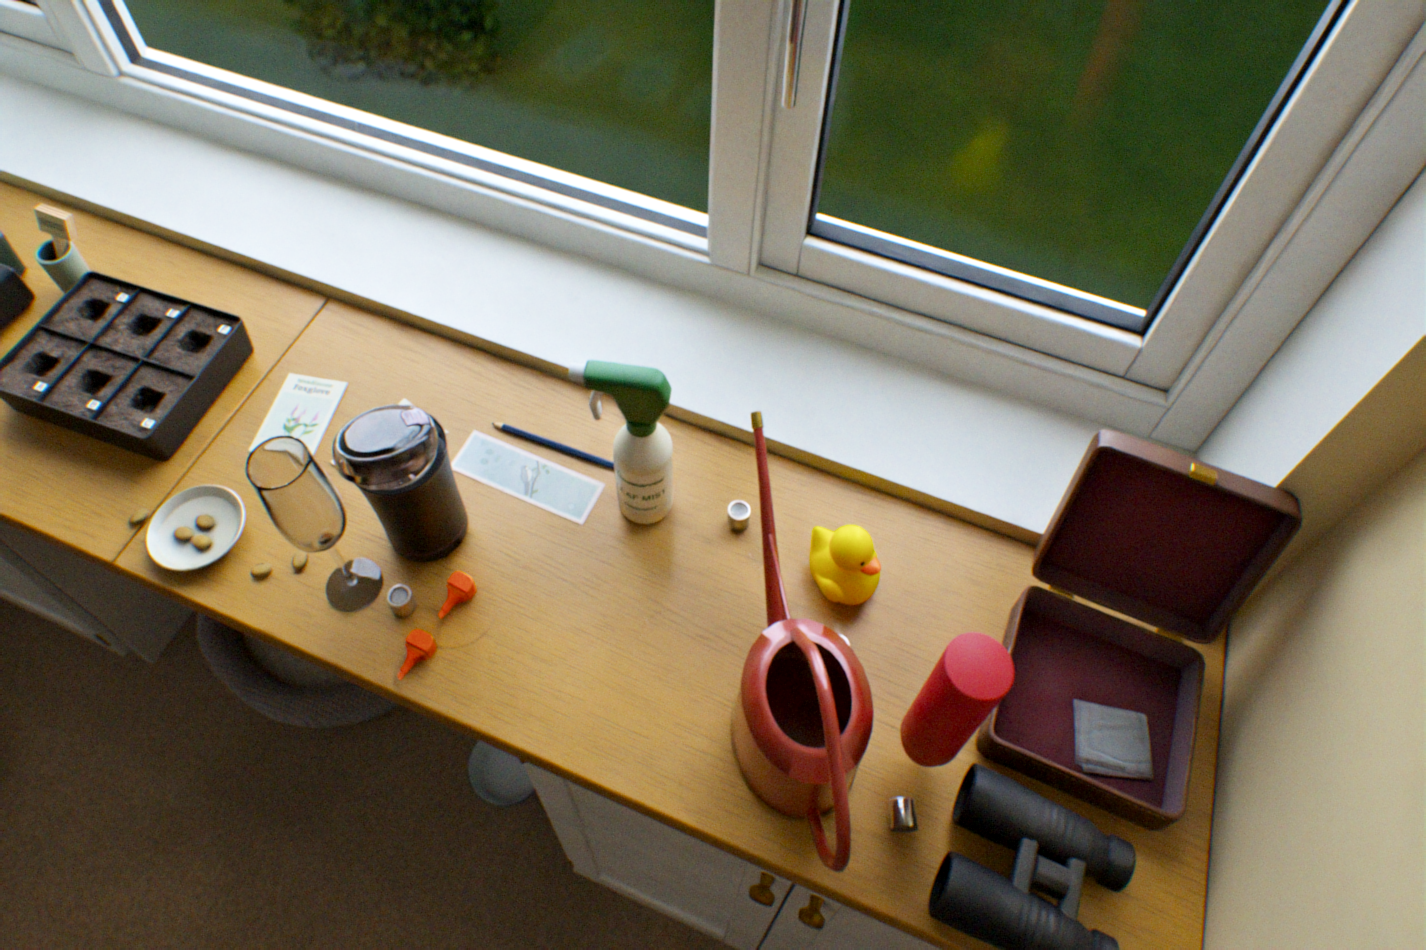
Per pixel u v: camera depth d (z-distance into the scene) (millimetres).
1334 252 764
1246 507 782
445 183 1147
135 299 1068
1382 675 639
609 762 829
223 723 1636
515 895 1489
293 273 1134
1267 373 866
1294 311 820
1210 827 806
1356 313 723
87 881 1492
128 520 960
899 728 849
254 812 1554
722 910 1216
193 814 1551
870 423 1013
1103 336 948
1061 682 870
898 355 1062
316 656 882
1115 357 962
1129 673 875
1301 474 746
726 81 872
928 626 905
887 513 975
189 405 1001
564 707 857
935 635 900
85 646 1711
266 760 1601
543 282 1124
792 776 721
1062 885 732
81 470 993
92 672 1684
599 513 971
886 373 1052
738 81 867
